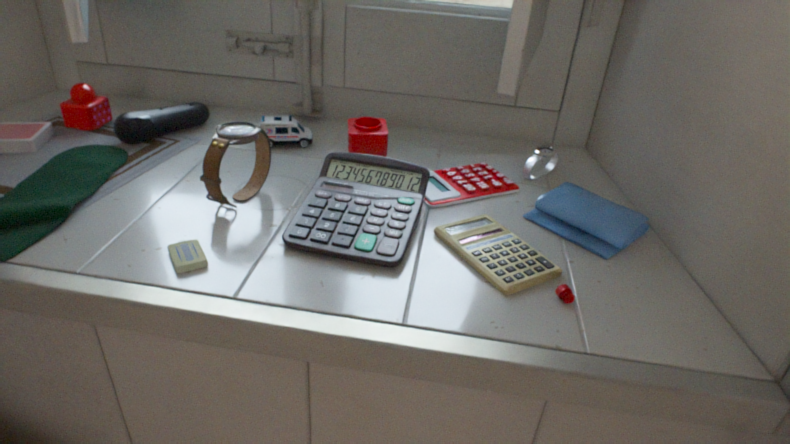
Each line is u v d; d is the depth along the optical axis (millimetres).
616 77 687
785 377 387
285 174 642
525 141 780
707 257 488
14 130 666
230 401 491
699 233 501
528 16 420
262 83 805
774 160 409
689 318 451
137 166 635
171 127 708
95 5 772
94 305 437
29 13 792
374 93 784
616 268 510
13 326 489
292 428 497
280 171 648
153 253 487
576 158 738
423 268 492
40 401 546
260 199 585
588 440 440
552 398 406
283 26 743
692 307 464
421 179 568
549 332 426
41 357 506
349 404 465
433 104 778
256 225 539
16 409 562
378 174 577
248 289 451
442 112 782
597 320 442
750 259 431
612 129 693
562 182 668
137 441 553
